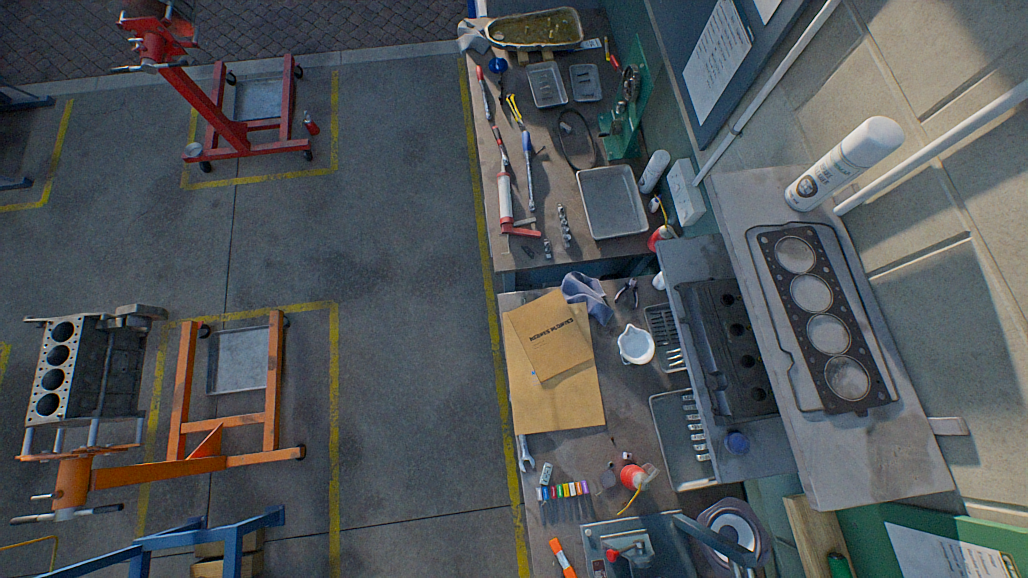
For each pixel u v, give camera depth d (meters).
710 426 0.986
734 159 1.142
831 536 0.880
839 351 0.723
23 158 2.737
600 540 1.249
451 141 2.797
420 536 2.049
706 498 1.298
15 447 2.164
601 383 1.410
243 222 2.594
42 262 2.500
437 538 2.047
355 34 3.100
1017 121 0.532
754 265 0.771
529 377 1.407
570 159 1.695
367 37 3.091
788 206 0.814
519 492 2.116
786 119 0.933
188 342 2.179
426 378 2.295
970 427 0.634
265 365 2.310
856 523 0.841
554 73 1.823
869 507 0.804
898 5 0.659
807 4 0.815
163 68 1.944
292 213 2.616
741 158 1.114
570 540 1.259
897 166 0.677
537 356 1.428
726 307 1.030
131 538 2.035
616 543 1.199
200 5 3.191
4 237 2.552
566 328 1.454
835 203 0.817
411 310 2.419
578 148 1.713
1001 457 0.597
